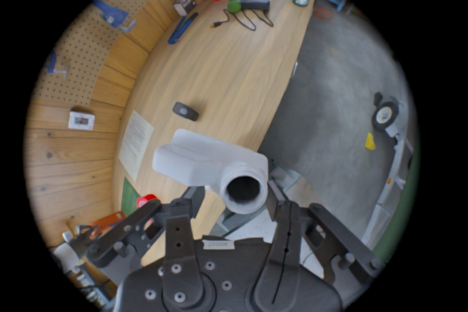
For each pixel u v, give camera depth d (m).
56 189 0.196
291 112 1.038
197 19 0.332
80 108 0.249
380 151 0.666
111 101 0.379
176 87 0.364
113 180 0.530
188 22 0.325
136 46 0.327
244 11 0.272
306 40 0.871
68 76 0.138
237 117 0.311
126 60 0.332
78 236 0.142
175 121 0.367
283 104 1.056
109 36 0.187
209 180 0.098
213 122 0.331
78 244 0.122
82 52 0.138
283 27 0.242
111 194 0.559
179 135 0.131
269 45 0.267
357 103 0.762
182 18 0.339
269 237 0.461
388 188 0.396
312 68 0.911
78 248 0.114
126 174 0.472
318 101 0.937
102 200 0.497
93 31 0.122
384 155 0.636
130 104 0.447
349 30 0.563
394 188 0.527
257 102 0.294
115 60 0.287
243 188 0.170
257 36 0.274
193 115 0.317
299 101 1.003
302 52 0.919
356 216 0.786
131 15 0.189
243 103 0.304
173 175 0.087
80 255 0.107
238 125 0.311
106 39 0.185
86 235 0.174
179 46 0.359
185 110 0.286
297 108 1.016
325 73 0.866
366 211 0.729
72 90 0.178
